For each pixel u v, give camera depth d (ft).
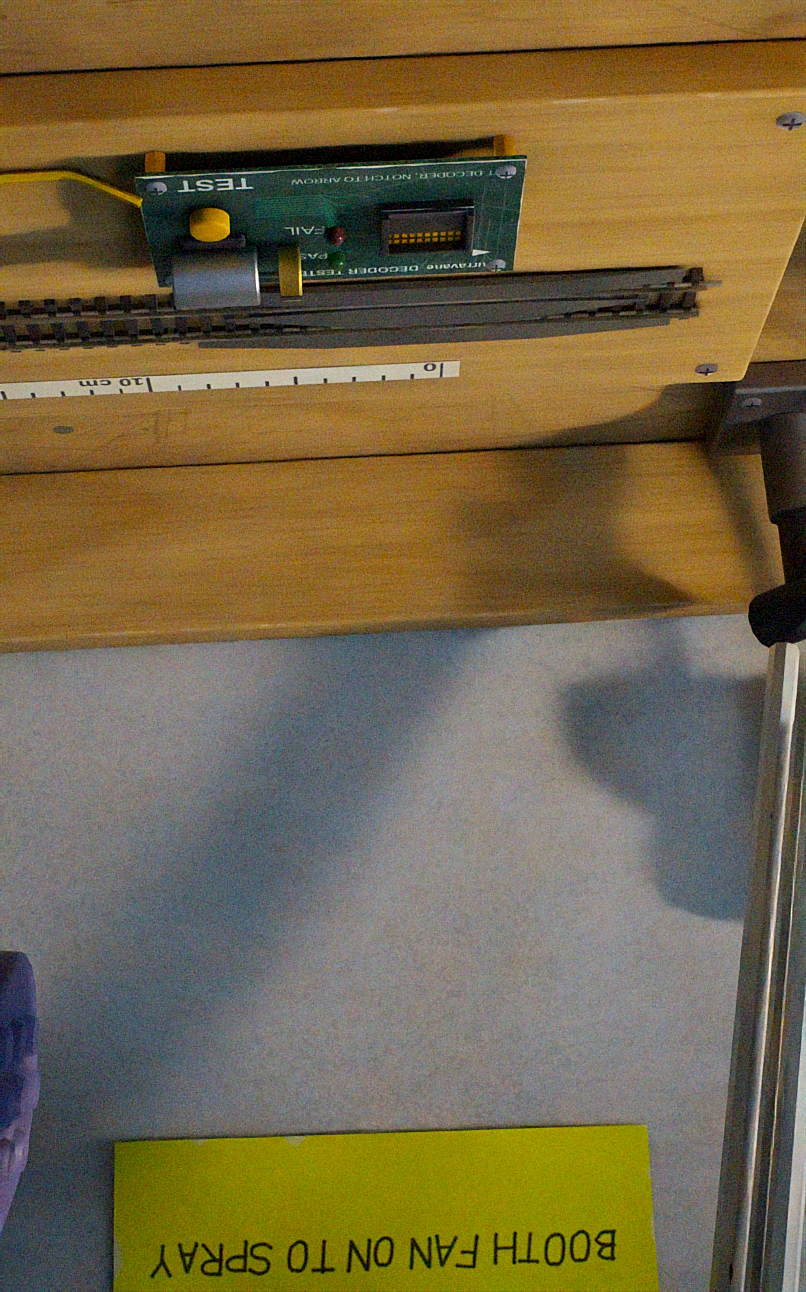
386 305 2.085
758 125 1.832
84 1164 2.400
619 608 2.565
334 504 2.602
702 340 2.238
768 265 2.083
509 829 2.531
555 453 2.628
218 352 2.196
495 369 2.276
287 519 2.595
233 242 1.892
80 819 2.530
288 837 2.525
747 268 2.086
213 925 2.490
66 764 2.552
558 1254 2.367
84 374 2.227
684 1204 2.392
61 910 2.494
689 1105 2.427
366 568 2.575
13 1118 0.437
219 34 1.752
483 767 2.556
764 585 2.573
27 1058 0.453
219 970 2.473
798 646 2.610
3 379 2.227
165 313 2.085
